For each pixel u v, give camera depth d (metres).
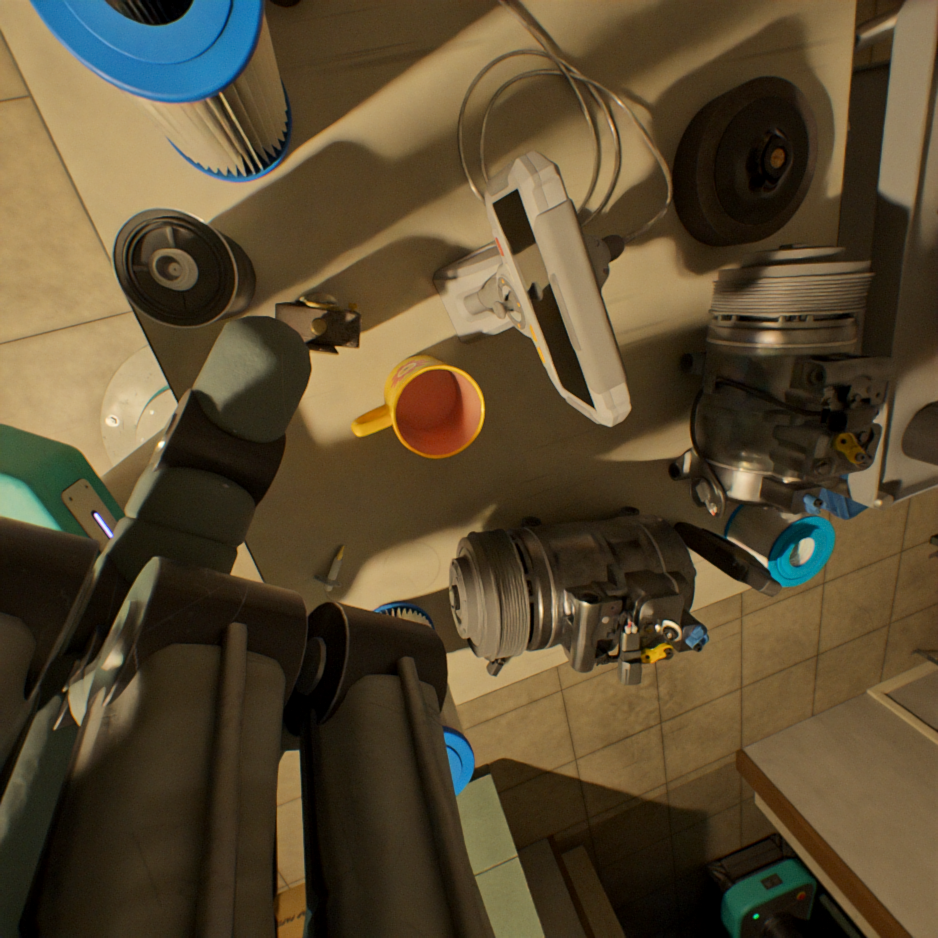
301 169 0.433
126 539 0.069
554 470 0.607
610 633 0.459
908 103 0.511
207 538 0.073
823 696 2.268
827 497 1.406
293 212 0.442
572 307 0.270
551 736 1.883
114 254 0.323
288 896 1.777
